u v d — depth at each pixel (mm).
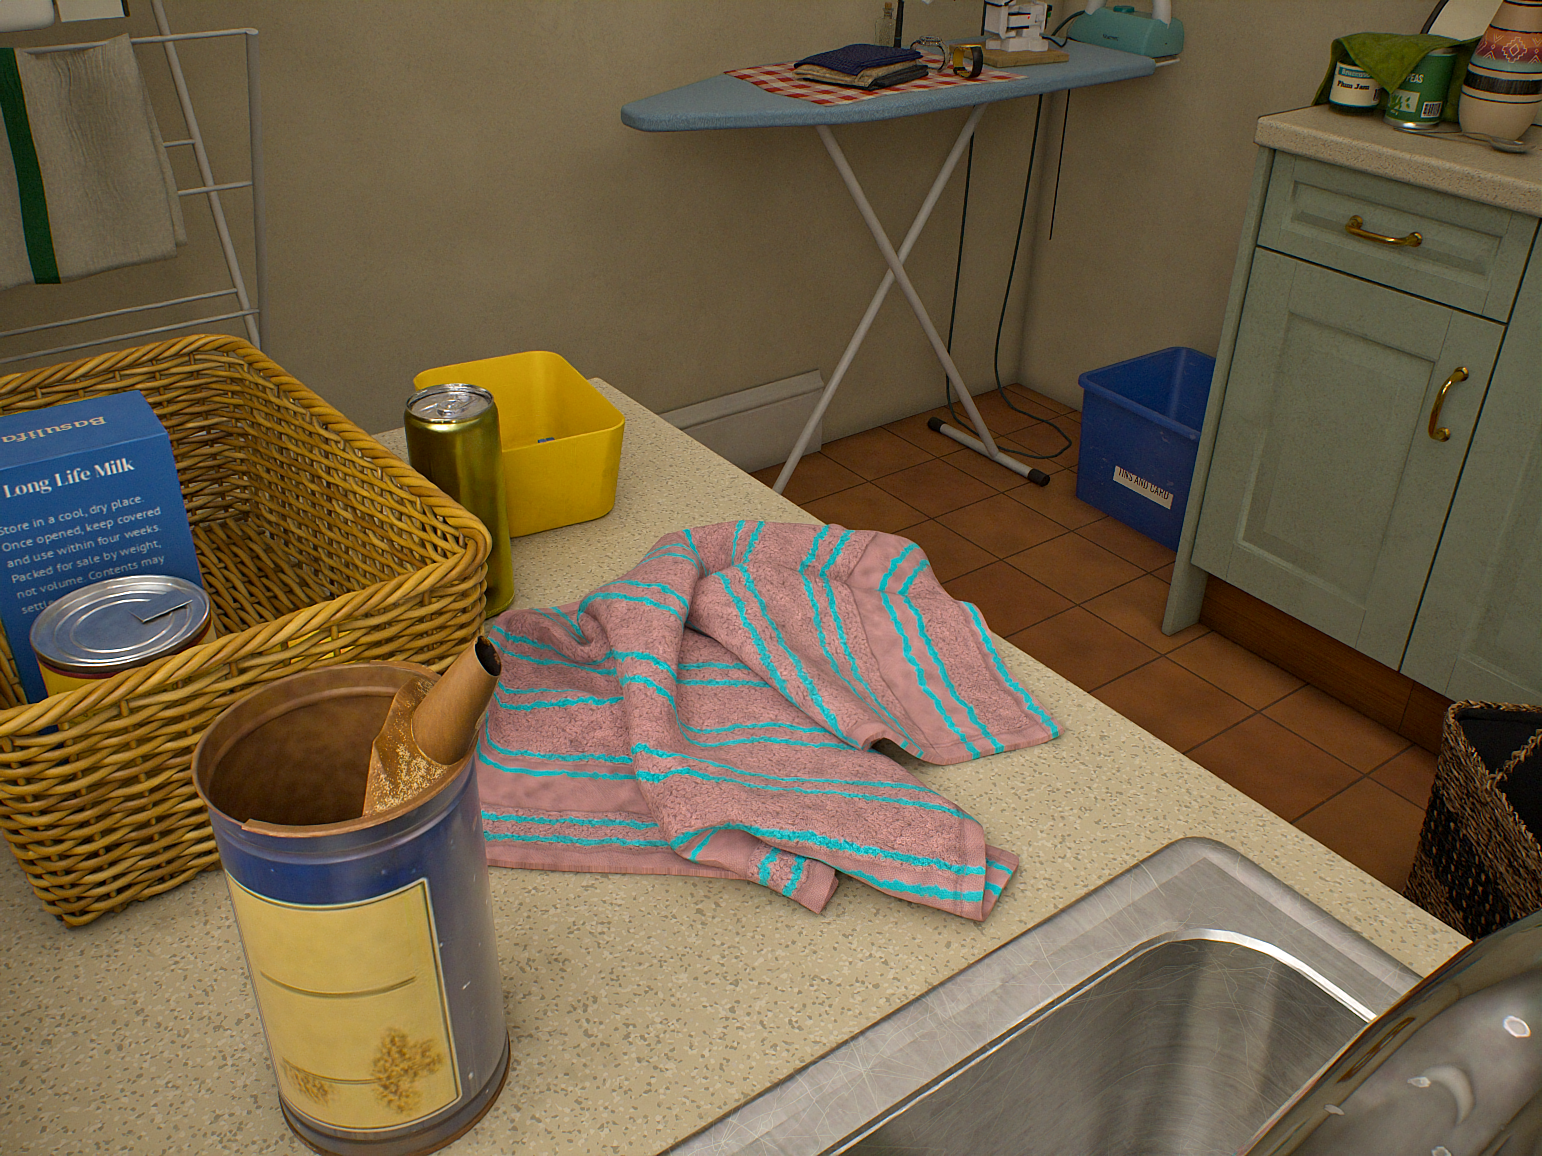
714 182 2636
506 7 2245
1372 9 2441
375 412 2417
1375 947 616
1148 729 2241
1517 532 1915
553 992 590
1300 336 2095
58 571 654
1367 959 610
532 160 2389
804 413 3013
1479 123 1885
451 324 2432
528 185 2405
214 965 599
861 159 2829
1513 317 1824
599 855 655
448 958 485
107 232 1562
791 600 786
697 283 2715
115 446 643
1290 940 620
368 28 2128
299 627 599
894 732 700
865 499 2897
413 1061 495
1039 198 3198
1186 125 2820
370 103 2180
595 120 2429
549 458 893
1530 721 1802
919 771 721
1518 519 1909
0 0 854
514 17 2260
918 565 871
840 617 794
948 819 657
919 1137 558
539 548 909
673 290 2688
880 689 766
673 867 649
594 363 2650
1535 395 1831
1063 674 2369
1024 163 3119
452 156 2299
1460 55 1959
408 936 466
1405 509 2035
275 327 2244
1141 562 2697
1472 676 2029
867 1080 552
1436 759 2189
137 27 1939
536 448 884
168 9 1952
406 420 773
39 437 646
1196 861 663
